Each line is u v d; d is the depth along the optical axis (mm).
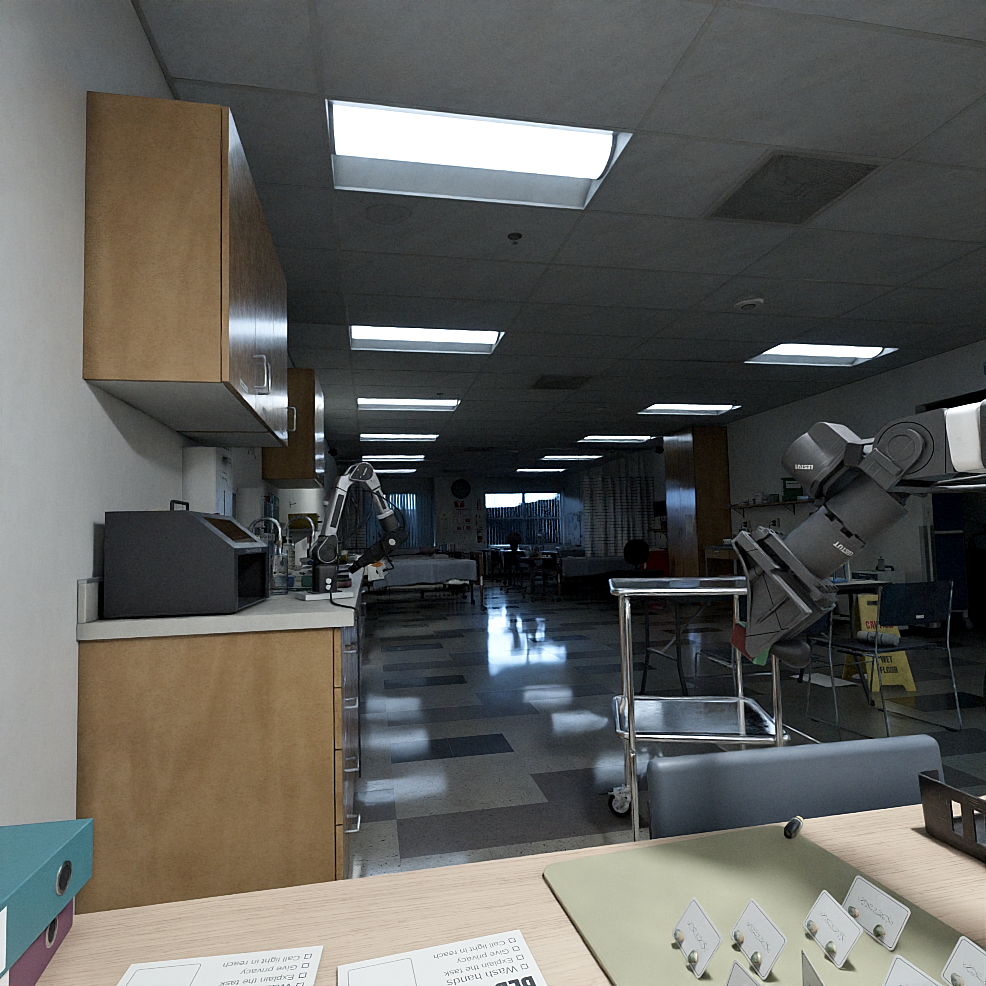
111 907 1427
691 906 511
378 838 2243
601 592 11519
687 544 9353
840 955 472
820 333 5121
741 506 8517
